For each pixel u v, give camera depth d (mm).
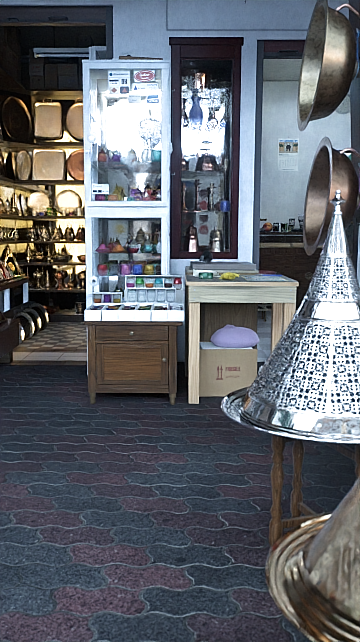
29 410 3253
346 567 1028
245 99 4226
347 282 1679
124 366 3347
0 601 1571
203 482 2324
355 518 1064
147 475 2389
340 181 2043
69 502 2147
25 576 1686
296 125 9070
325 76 1991
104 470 2439
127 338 3318
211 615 1520
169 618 1506
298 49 4243
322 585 1053
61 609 1538
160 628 1467
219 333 3567
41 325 5906
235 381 3533
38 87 6131
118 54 4194
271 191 9207
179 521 2011
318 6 2109
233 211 4315
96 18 4232
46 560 1768
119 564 1752
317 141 9099
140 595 1603
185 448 2689
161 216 3889
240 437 2840
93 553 1807
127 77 3779
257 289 3286
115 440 2789
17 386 3766
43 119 6322
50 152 6379
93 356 3330
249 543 1869
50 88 6129
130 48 4188
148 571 1714
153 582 1659
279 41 4222
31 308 5647
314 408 1580
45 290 6383
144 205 3880
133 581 1663
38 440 2785
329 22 1972
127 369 3349
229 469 2453
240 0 4138
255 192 4342
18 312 5332
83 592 1611
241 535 1918
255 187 4337
